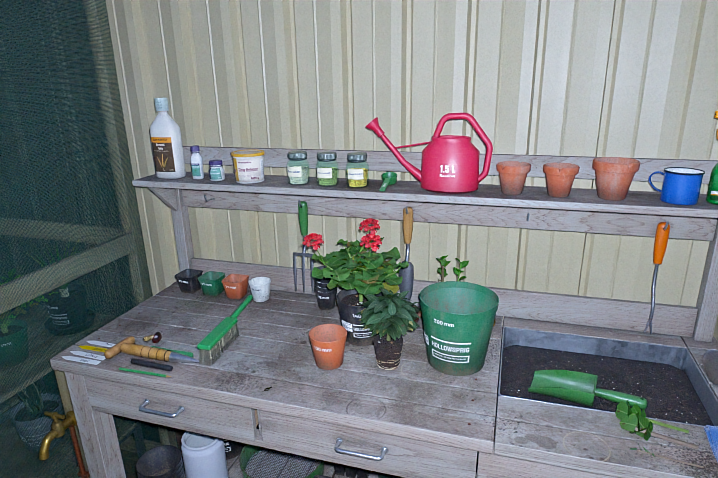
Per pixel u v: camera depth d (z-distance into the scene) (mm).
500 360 1355
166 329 1545
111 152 1681
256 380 1279
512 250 1588
